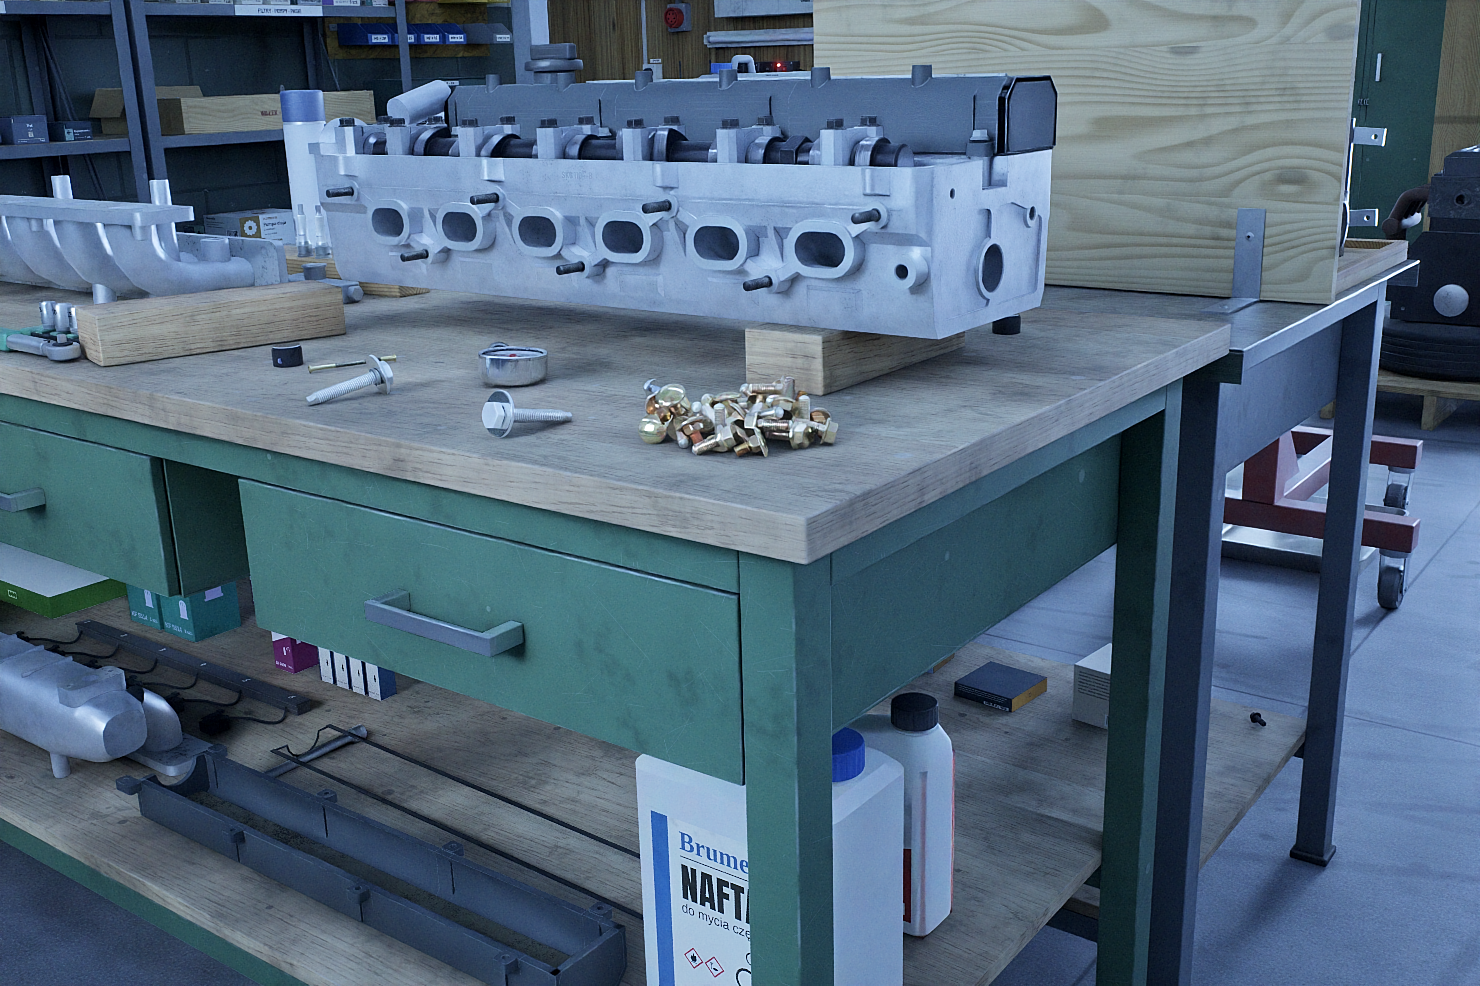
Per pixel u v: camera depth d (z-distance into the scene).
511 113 1.363
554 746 1.695
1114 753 1.409
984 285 1.103
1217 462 1.431
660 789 1.141
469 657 1.040
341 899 1.341
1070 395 1.053
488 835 1.503
